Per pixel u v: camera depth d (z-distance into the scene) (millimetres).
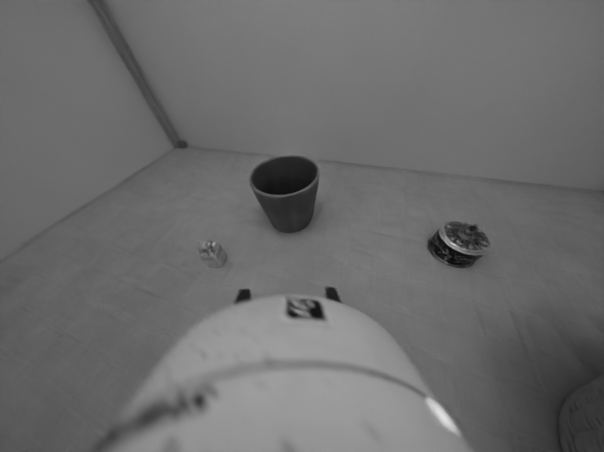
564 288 229
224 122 480
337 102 364
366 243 294
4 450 171
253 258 291
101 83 401
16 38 299
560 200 324
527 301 222
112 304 257
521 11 228
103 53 394
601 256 252
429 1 245
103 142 424
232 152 534
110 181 450
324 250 291
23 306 265
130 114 460
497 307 220
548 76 257
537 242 273
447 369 187
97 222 374
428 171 404
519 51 250
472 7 237
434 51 275
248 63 365
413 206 340
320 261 279
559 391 170
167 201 403
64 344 227
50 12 323
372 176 410
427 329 211
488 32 247
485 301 226
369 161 431
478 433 158
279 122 432
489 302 225
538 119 291
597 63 237
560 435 151
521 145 321
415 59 287
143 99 479
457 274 250
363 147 412
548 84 263
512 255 263
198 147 573
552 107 277
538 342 195
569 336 197
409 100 326
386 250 283
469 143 343
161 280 277
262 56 349
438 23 255
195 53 383
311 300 53
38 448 170
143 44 403
